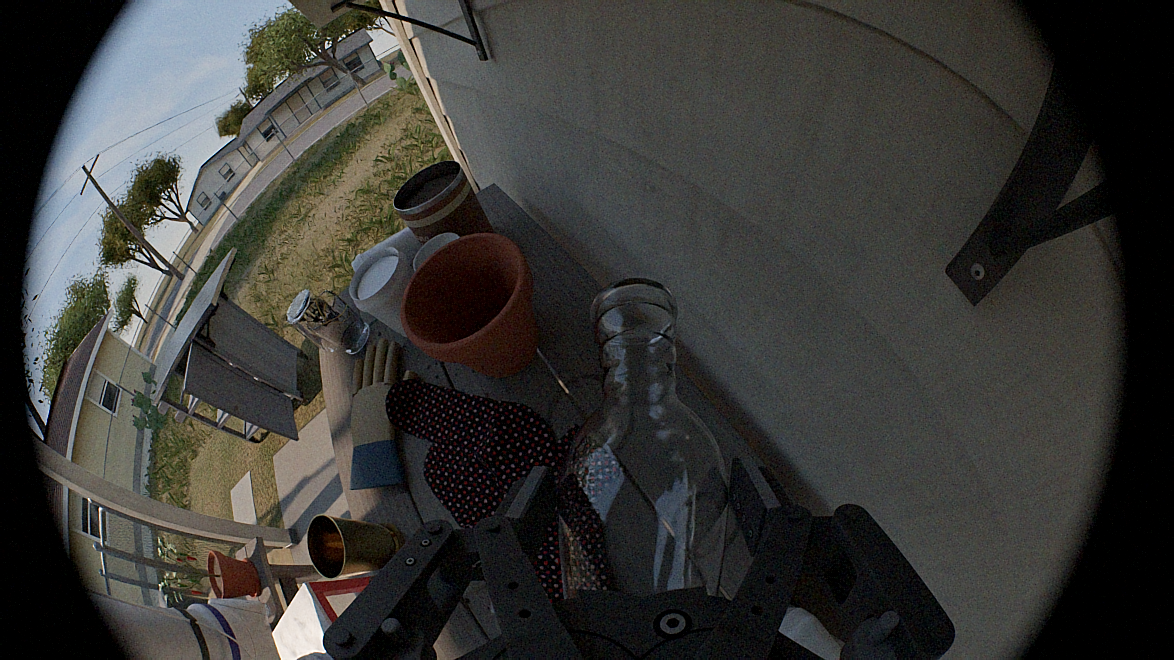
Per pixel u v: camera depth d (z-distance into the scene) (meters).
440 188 0.462
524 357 0.405
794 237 0.167
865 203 0.110
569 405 0.394
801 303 0.200
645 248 0.360
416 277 0.355
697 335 0.383
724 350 0.346
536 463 0.357
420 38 0.539
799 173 0.138
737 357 0.329
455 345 0.292
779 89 0.114
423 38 0.522
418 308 0.355
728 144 0.170
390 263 0.429
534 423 0.385
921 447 0.127
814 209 0.142
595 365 0.414
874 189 0.101
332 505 1.159
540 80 0.297
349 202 2.662
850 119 0.091
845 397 0.193
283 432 1.117
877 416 0.165
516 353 0.378
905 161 0.077
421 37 0.528
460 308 0.425
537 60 0.273
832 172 0.118
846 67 0.074
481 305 0.448
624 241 0.393
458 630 0.264
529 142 0.453
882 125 0.077
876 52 0.056
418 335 0.317
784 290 0.210
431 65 0.603
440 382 0.444
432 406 0.420
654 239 0.333
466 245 0.374
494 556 0.071
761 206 0.178
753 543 0.078
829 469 0.254
